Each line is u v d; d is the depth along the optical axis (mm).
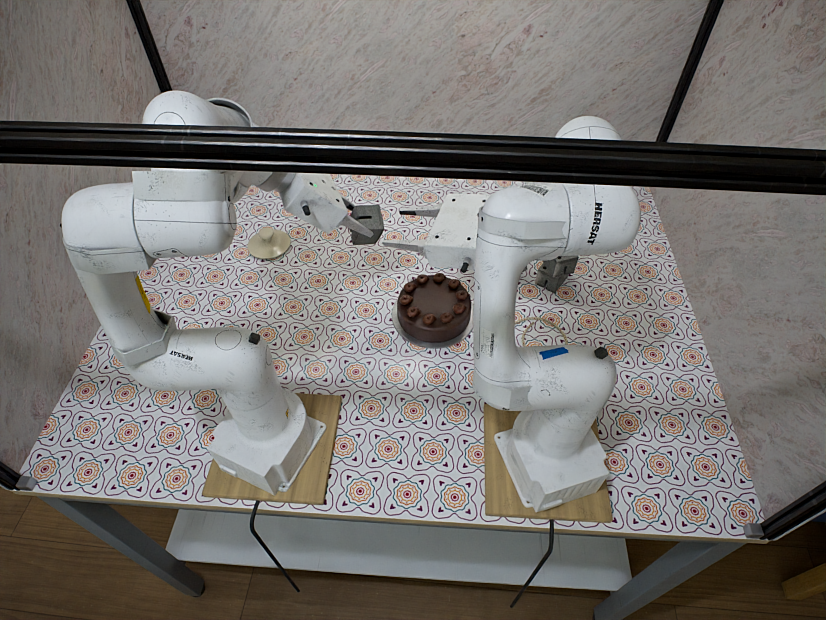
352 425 904
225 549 1326
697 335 1028
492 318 583
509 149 306
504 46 1108
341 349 1006
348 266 1148
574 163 306
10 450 828
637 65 1120
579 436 713
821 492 666
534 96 1189
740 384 887
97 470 851
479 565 1303
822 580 1324
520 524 798
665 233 1218
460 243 815
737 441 884
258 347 659
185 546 1330
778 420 783
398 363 986
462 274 1133
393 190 1318
